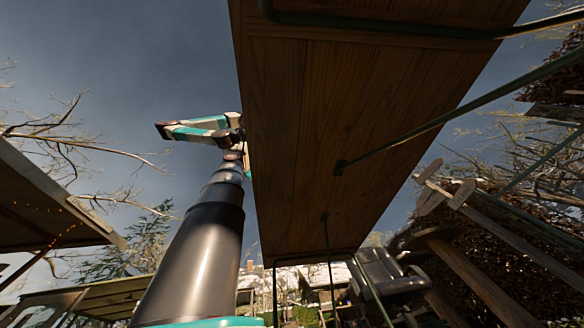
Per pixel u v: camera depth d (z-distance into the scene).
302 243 1.141
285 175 0.711
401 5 0.400
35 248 2.922
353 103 0.543
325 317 6.043
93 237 2.935
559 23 0.341
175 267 0.317
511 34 0.404
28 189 2.099
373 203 0.933
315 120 0.565
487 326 2.334
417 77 0.514
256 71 0.451
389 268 1.814
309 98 0.515
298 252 1.218
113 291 4.311
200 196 0.538
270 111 0.526
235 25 0.386
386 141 0.660
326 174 0.738
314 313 6.125
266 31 0.384
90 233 2.821
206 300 0.281
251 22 0.371
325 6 0.369
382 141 0.658
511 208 1.724
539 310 1.777
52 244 2.797
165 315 0.253
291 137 0.595
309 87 0.494
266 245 1.095
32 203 2.277
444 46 0.450
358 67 0.475
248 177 1.035
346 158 0.692
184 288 0.286
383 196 0.901
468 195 1.812
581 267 1.435
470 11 0.424
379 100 0.547
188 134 0.660
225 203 0.484
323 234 1.095
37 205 2.307
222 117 0.859
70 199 2.175
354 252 1.360
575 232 1.688
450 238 2.075
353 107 0.551
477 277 1.589
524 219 1.632
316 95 0.511
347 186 0.809
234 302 0.319
